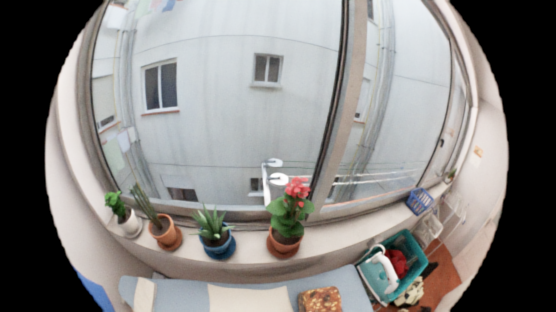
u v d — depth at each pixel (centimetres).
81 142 14.8
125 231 28.8
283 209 32.2
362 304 25.9
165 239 30.8
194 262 39.2
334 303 23.7
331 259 56.1
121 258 29.4
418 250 51.4
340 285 36.3
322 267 63.3
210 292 30.5
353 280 37.3
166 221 35.7
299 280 40.0
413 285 48.2
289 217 34.8
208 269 44.2
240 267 43.5
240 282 61.6
